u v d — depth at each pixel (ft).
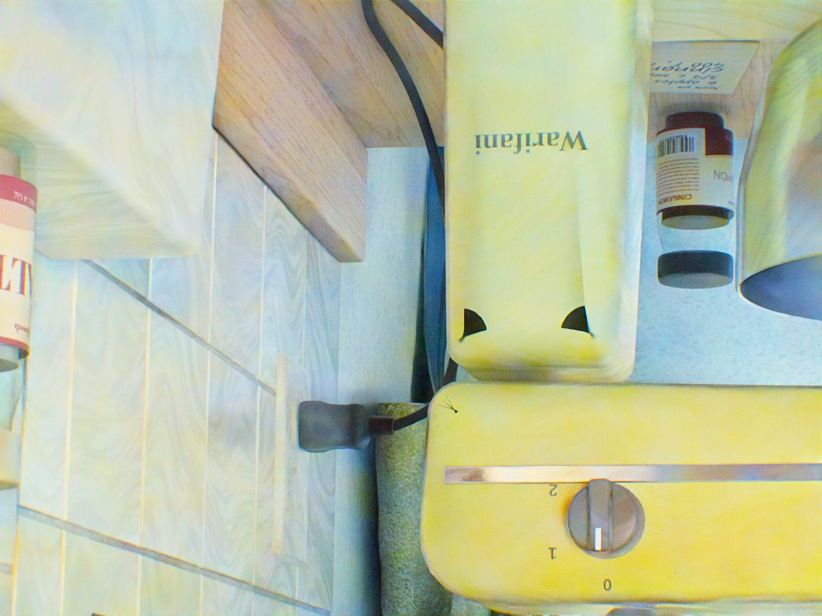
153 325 3.521
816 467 3.222
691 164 4.595
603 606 3.377
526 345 3.391
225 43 3.769
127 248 2.853
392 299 5.729
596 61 3.438
